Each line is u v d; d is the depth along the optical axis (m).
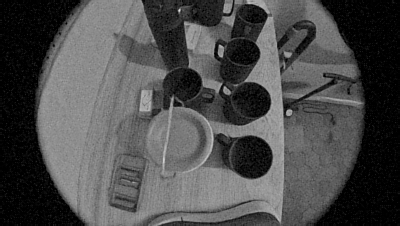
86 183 0.301
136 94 0.410
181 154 0.220
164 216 0.311
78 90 0.287
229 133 0.378
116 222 0.318
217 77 0.422
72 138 0.279
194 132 0.228
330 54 0.689
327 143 1.231
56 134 0.237
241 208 0.309
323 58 0.735
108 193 0.338
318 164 1.183
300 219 1.057
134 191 0.337
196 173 0.353
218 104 0.400
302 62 0.808
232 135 0.377
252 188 0.341
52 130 0.227
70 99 0.268
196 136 0.227
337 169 1.161
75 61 0.268
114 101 0.402
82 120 0.307
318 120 1.291
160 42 0.300
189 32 0.439
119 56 0.399
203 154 0.206
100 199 0.334
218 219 0.293
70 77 0.261
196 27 0.444
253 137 0.285
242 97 0.387
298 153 1.214
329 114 1.306
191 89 0.401
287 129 1.272
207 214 0.316
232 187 0.343
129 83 0.420
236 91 0.338
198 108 0.397
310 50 0.696
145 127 0.384
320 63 0.784
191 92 0.398
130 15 0.419
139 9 0.464
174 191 0.341
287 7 0.487
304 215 1.065
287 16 0.527
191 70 0.314
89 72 0.313
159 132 0.227
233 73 0.348
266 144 0.270
